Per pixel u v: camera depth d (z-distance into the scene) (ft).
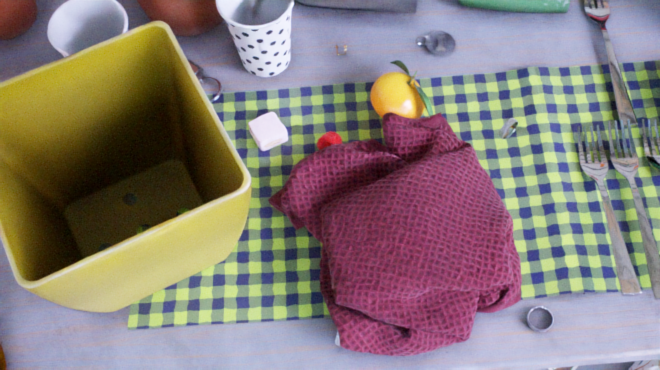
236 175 2.486
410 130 2.933
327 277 2.774
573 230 2.886
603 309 2.783
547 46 3.242
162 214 2.923
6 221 2.389
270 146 3.033
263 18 3.179
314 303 2.794
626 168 2.995
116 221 2.913
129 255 2.344
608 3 3.330
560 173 2.988
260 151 3.044
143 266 2.470
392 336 2.647
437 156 2.854
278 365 2.707
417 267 2.636
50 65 2.538
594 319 2.769
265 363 2.710
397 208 2.731
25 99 2.586
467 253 2.683
